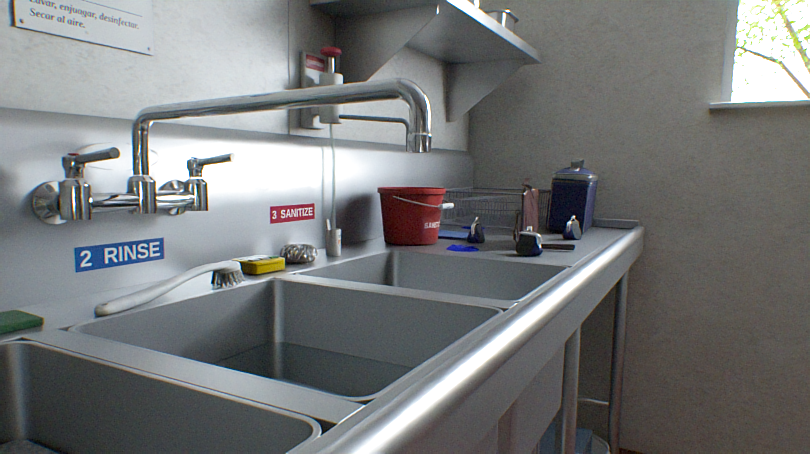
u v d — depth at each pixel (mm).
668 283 1901
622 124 1925
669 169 1869
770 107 1720
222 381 493
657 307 1924
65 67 822
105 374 535
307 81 1285
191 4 1010
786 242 1732
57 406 578
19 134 726
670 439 1941
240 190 1076
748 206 1771
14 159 723
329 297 906
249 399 456
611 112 1939
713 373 1860
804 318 1727
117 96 896
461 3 1312
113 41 880
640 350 1962
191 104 754
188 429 485
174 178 941
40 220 756
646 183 1906
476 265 1216
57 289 782
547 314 741
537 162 2076
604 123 1953
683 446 1923
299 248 1093
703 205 1830
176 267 956
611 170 1955
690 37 1806
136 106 926
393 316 852
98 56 864
